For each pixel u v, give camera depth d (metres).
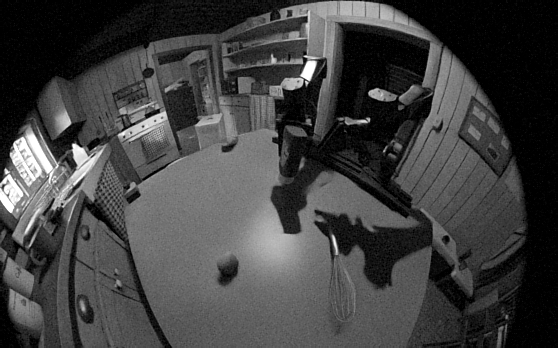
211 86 1.930
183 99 2.799
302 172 0.568
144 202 0.503
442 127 0.468
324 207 0.457
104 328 0.254
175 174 0.599
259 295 0.315
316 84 0.415
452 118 0.331
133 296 0.514
